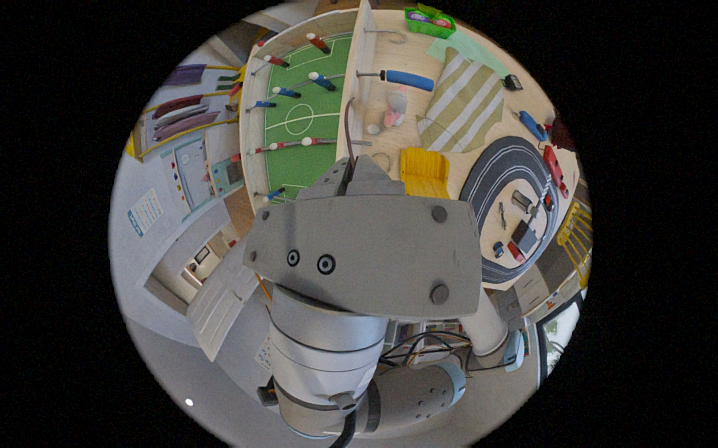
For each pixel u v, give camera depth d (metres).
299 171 0.280
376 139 0.209
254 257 0.055
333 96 0.138
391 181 0.056
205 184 0.600
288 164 0.274
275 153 0.258
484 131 0.080
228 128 0.434
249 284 1.027
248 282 1.049
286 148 0.243
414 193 0.189
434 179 0.208
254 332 1.061
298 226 0.052
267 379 0.543
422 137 0.170
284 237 0.053
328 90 0.122
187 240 0.890
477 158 0.134
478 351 0.051
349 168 0.077
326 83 0.093
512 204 0.123
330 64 0.071
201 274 2.583
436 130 0.143
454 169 0.182
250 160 0.229
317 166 0.260
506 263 0.215
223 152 0.545
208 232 1.465
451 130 0.127
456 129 0.118
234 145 0.624
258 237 0.061
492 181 0.136
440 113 0.110
